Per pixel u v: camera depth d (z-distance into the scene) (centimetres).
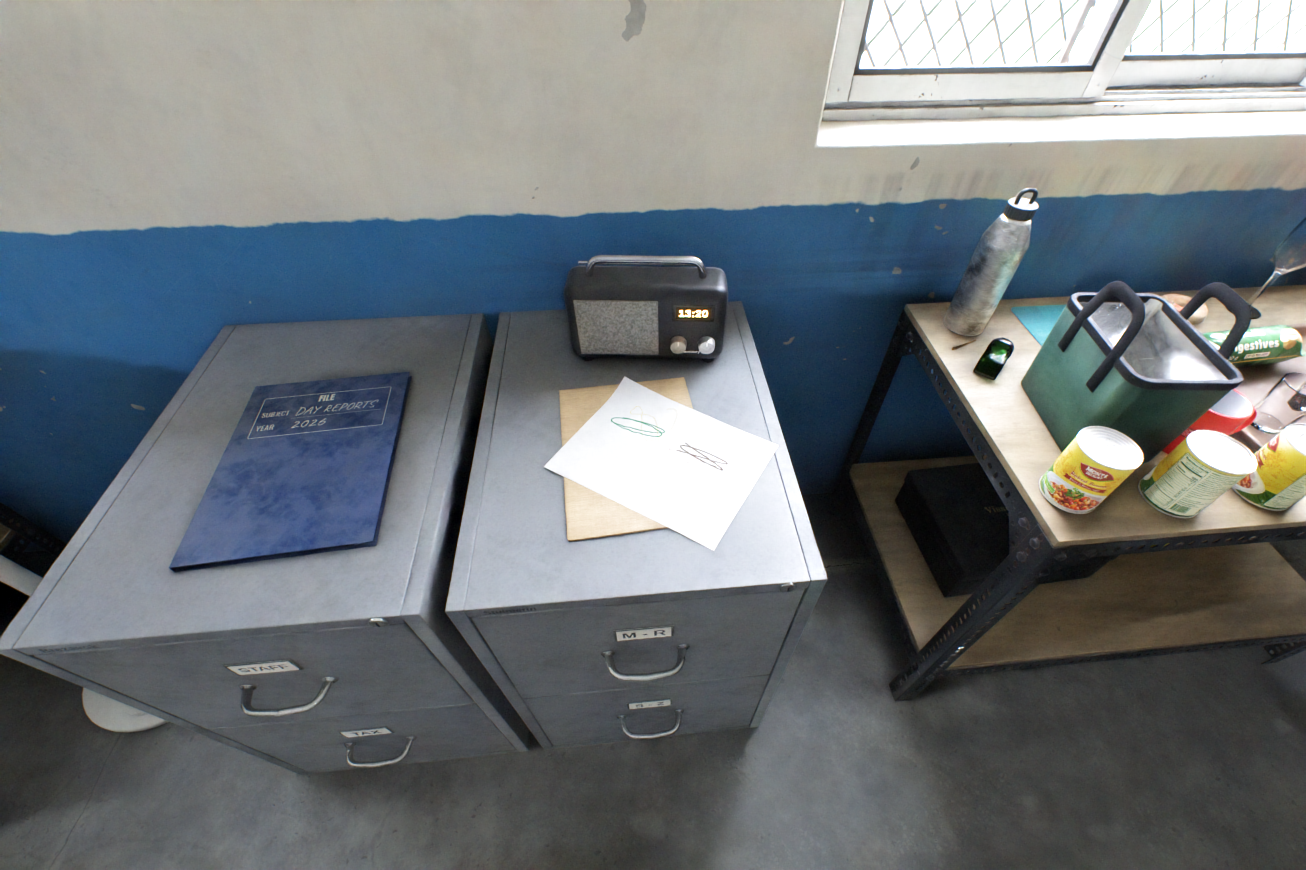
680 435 86.1
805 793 115.7
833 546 155.1
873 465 148.9
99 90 75.4
